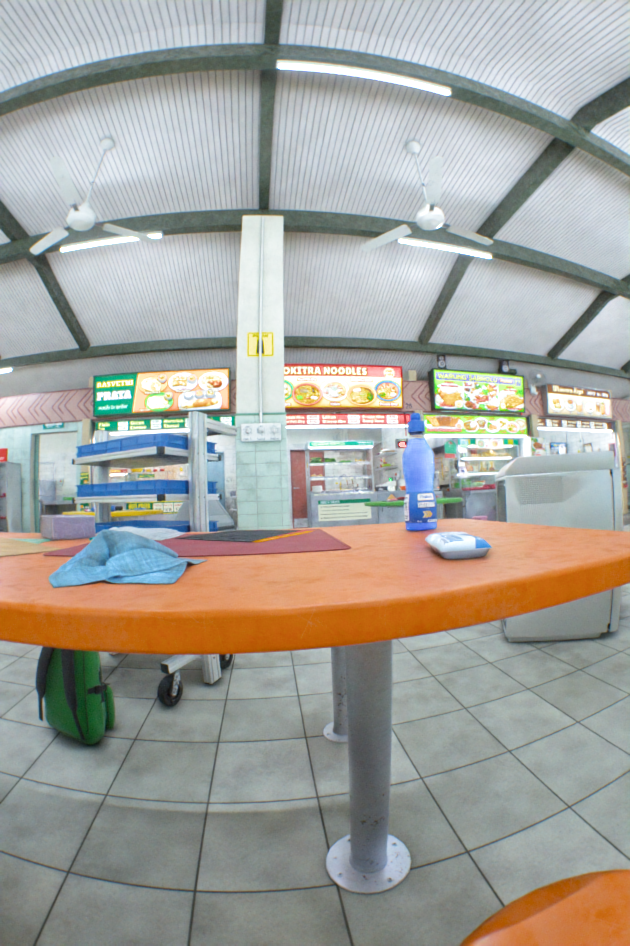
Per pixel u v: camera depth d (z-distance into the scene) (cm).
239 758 94.7
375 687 53.4
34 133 174.4
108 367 573.1
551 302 509.0
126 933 28.4
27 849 40.3
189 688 139.7
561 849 45.2
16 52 90.8
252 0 110.6
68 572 31.5
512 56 142.4
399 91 198.0
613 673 114.4
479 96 166.2
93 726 89.8
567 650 146.4
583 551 34.2
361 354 626.9
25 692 111.7
